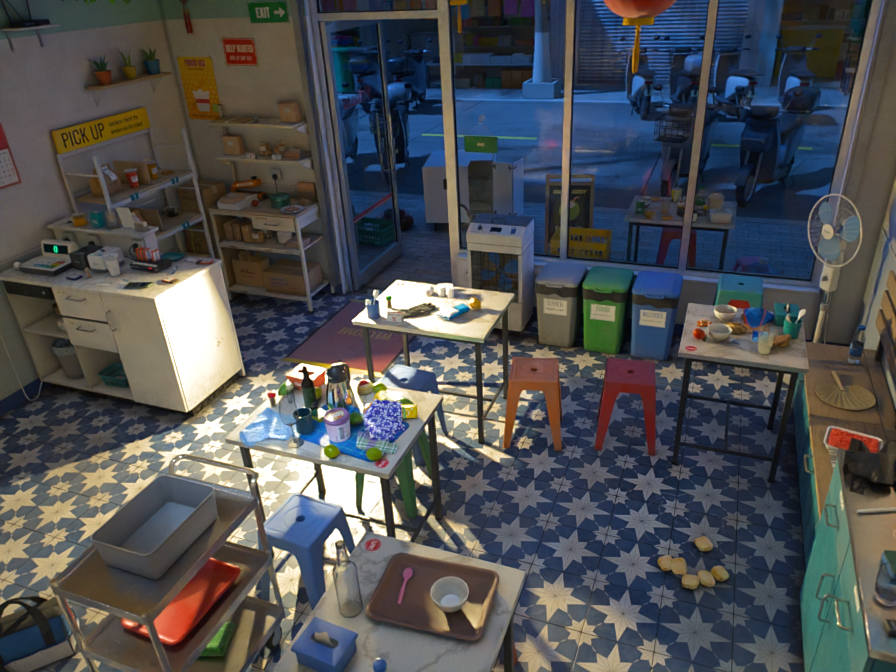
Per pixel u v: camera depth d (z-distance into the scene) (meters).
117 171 5.206
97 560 2.394
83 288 4.196
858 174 4.188
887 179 4.211
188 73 5.632
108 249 4.454
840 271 4.553
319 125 5.427
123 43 5.166
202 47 5.476
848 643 2.095
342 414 2.959
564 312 4.950
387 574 2.293
